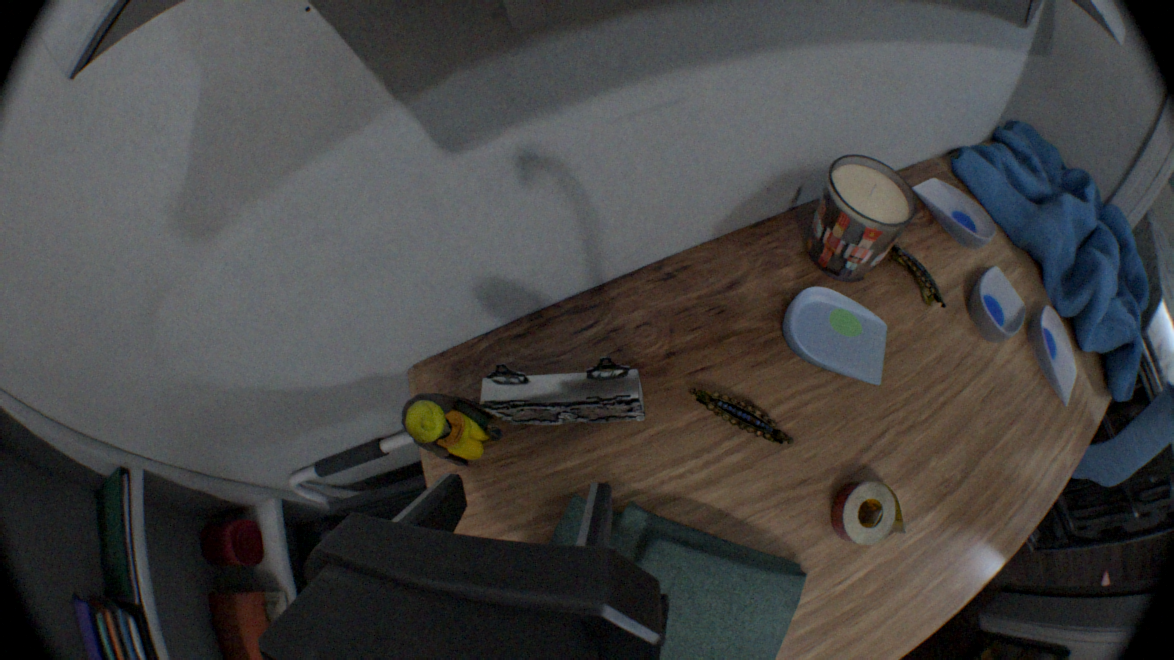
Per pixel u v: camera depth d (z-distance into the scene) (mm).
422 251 254
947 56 201
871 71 217
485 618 74
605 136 225
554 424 313
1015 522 170
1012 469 193
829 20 172
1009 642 371
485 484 306
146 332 178
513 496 297
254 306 224
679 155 257
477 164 212
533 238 285
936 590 178
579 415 288
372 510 612
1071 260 202
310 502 656
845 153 306
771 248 345
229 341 237
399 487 573
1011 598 504
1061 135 237
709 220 338
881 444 248
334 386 356
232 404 307
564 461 302
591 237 306
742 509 257
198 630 357
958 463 218
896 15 165
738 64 198
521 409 271
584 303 361
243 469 454
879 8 161
